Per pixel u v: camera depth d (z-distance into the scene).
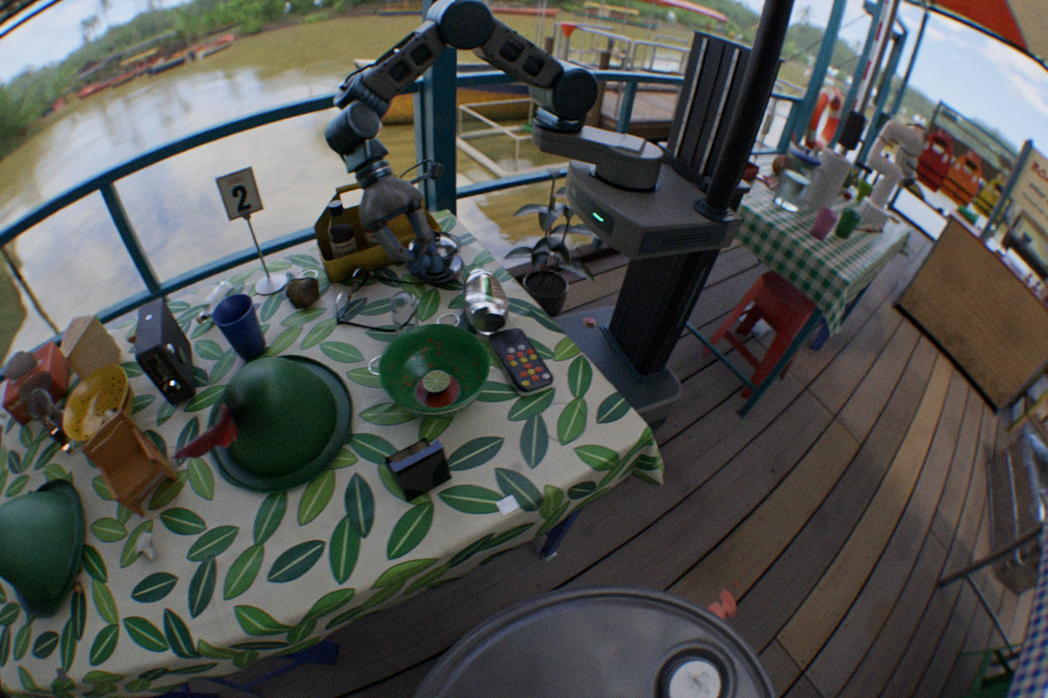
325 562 0.433
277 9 23.599
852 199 1.476
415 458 0.461
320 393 0.535
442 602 1.027
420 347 0.628
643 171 0.760
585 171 0.837
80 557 0.332
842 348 1.876
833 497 1.281
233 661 0.384
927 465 1.364
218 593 0.379
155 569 0.375
